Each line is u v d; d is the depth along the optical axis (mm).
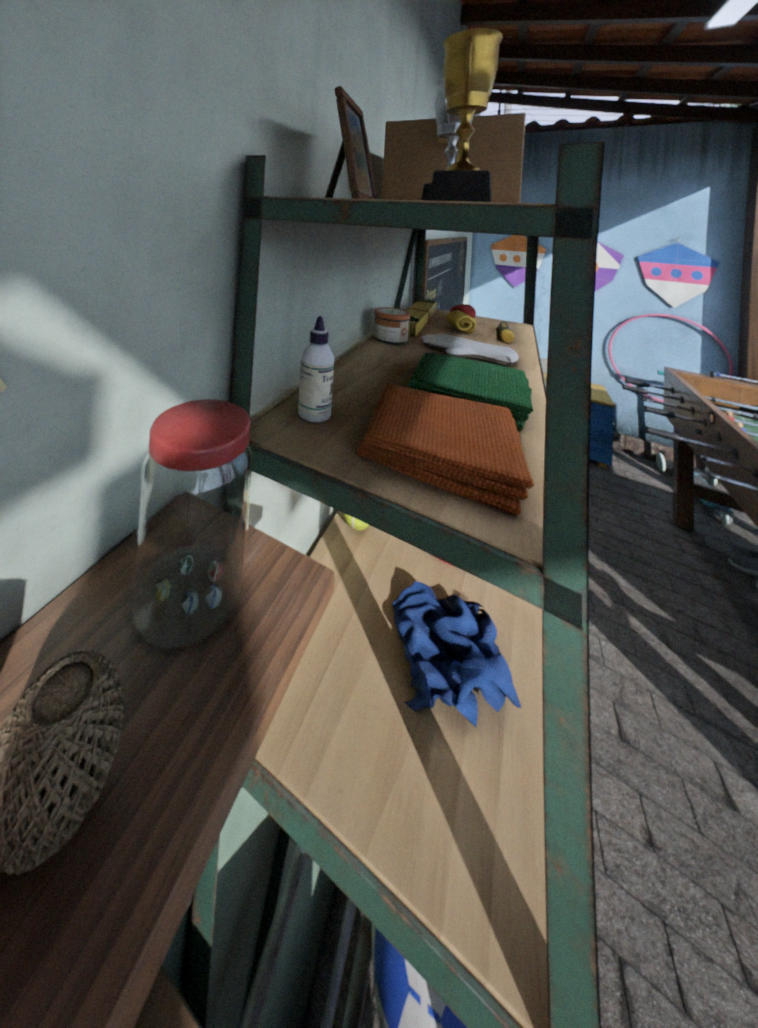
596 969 383
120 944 224
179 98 483
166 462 345
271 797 534
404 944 456
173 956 578
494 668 620
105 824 258
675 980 1063
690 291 3097
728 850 1263
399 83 1324
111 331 419
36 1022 207
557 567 393
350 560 845
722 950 1112
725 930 1139
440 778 550
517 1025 415
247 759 292
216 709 309
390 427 561
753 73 2536
